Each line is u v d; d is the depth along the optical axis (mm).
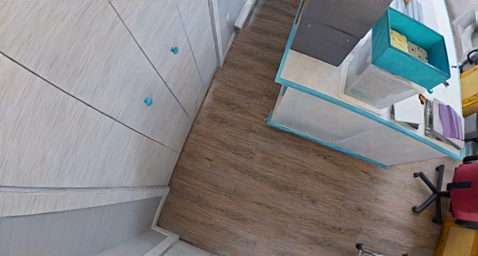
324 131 1474
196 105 1790
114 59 656
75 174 634
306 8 741
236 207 1710
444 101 971
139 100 914
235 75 1987
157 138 1249
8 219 365
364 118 1054
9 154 362
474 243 1078
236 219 1686
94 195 737
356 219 1658
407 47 659
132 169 1055
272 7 2192
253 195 1732
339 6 667
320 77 1001
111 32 589
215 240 1646
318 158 1795
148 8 714
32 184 451
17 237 396
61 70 460
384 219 1645
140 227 1368
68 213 617
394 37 636
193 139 1848
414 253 1542
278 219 1681
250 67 2006
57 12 376
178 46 1083
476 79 1527
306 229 1654
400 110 921
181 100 1420
